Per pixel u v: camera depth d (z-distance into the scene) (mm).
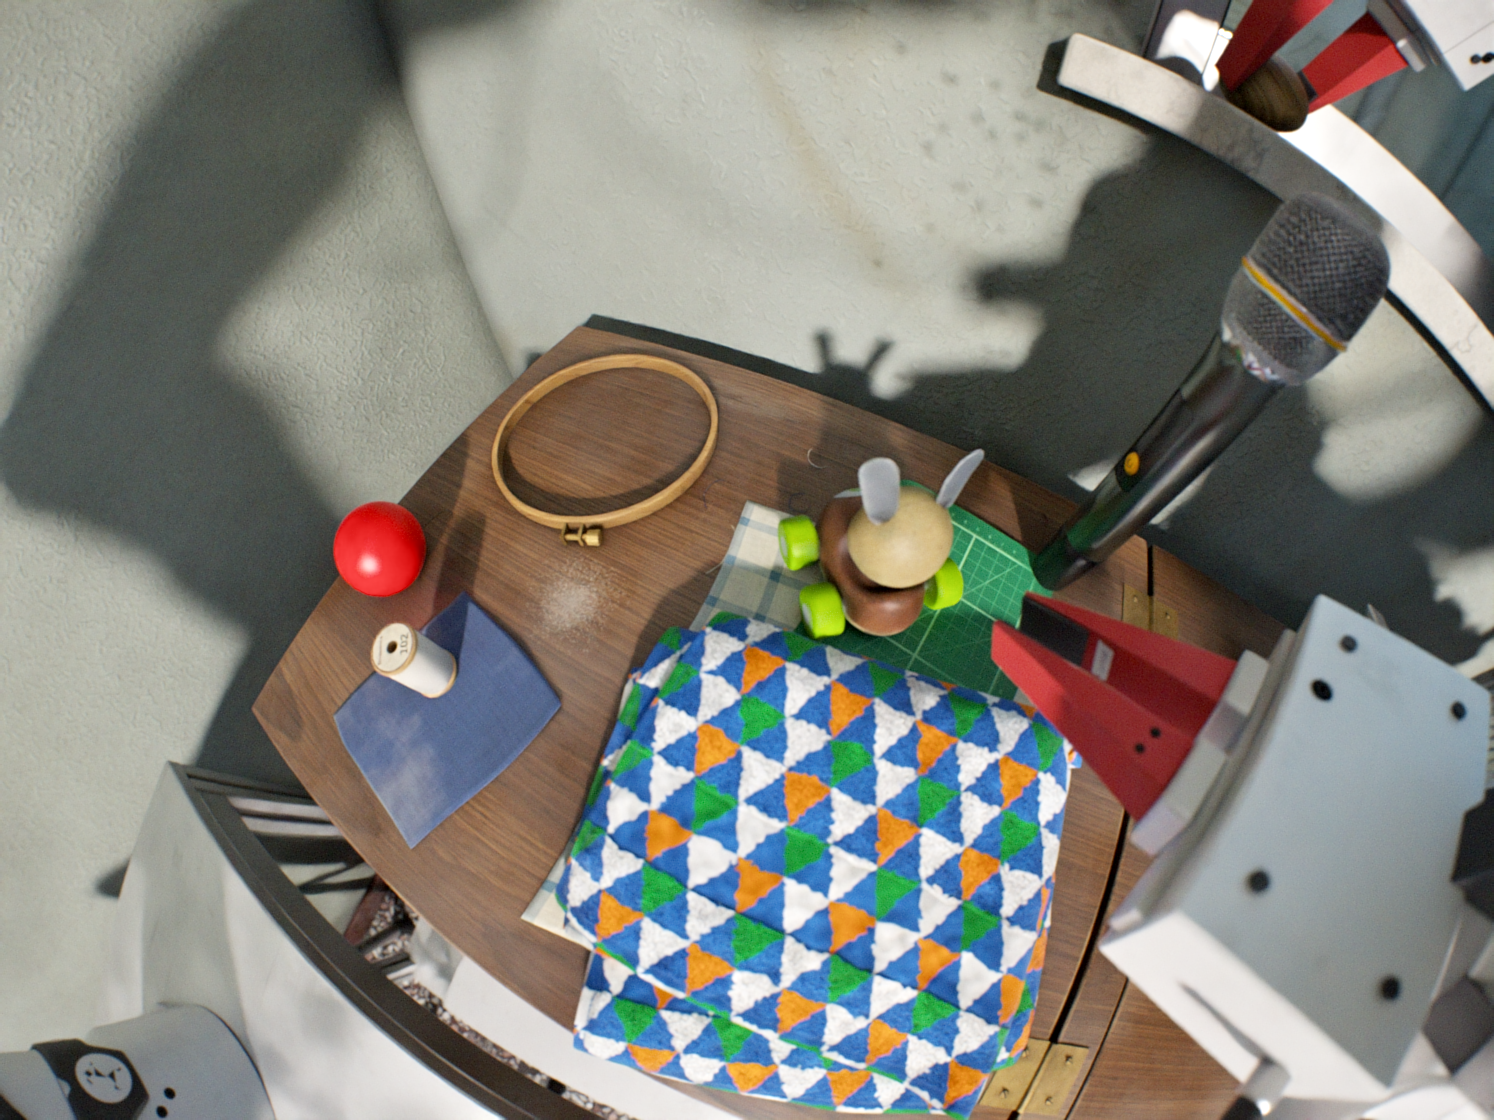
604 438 339
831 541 249
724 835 184
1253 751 80
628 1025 143
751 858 179
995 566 278
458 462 333
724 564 284
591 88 251
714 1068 138
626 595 276
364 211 331
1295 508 225
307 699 237
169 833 183
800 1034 142
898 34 159
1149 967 71
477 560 289
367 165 302
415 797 212
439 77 260
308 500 426
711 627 239
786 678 216
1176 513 310
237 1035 119
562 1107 165
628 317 460
